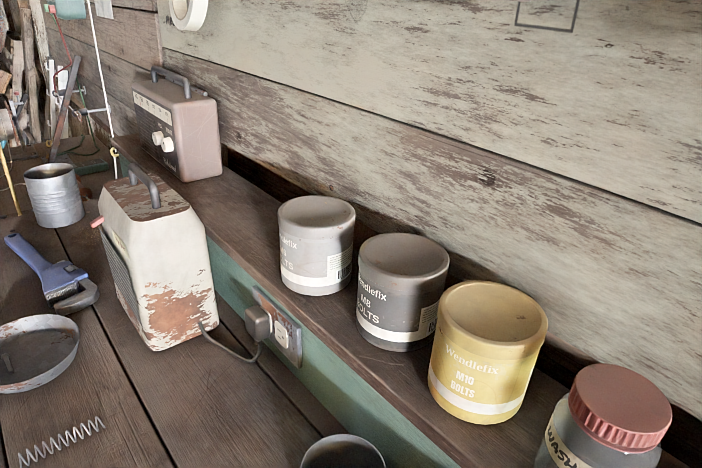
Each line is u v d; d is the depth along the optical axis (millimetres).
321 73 598
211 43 821
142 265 597
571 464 314
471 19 408
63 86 2018
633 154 335
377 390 460
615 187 352
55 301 745
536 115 386
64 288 751
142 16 1065
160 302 634
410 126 506
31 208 1326
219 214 754
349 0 520
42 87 3330
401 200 548
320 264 546
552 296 423
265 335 631
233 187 853
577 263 395
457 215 487
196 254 641
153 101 857
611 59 328
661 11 294
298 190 940
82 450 522
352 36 533
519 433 401
